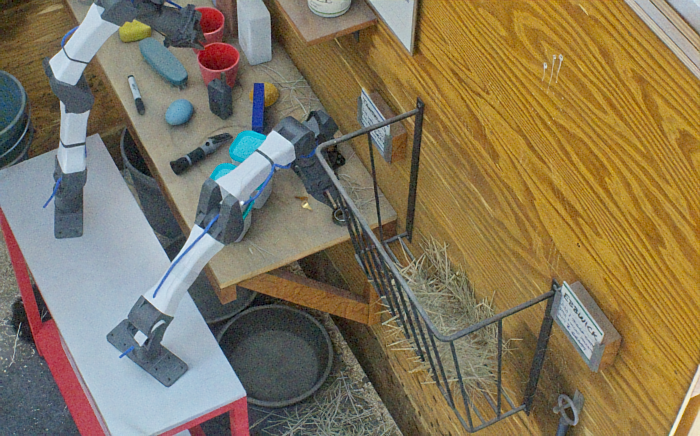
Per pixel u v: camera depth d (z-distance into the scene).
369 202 3.105
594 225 2.211
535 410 2.713
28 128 3.956
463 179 2.661
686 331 2.040
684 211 1.933
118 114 4.104
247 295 3.954
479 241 2.691
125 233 3.097
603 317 2.276
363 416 3.685
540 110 2.254
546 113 2.238
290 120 2.848
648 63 1.892
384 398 3.690
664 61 1.852
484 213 2.621
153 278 3.010
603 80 2.027
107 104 4.050
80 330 2.907
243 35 3.387
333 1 2.748
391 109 2.897
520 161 2.393
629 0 1.895
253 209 3.086
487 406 2.963
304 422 3.668
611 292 2.233
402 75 2.773
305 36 2.746
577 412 2.475
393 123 2.869
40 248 3.061
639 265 2.113
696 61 1.814
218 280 2.946
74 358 2.857
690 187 1.897
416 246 3.041
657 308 2.103
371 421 3.676
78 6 3.557
